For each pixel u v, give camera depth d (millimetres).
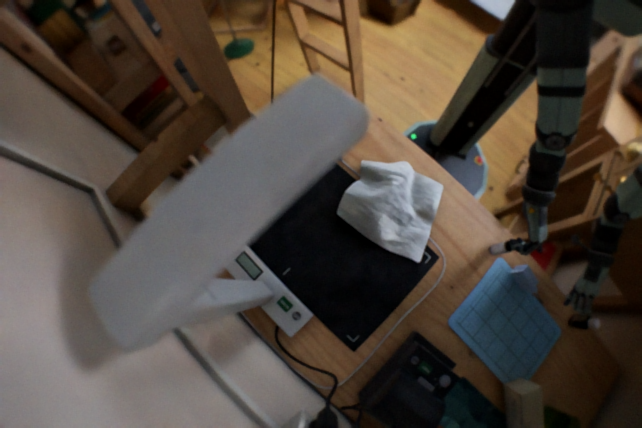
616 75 759
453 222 572
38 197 211
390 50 1654
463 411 468
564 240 1200
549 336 500
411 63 1623
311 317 510
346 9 644
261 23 1719
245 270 529
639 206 307
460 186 593
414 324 522
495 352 498
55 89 444
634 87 639
